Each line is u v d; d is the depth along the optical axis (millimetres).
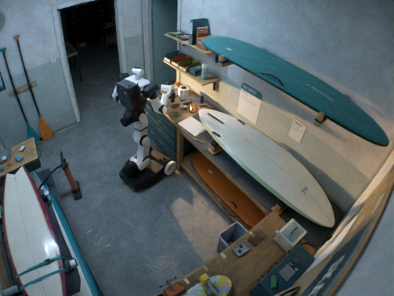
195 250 2542
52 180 2795
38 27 2689
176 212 2900
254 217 2561
